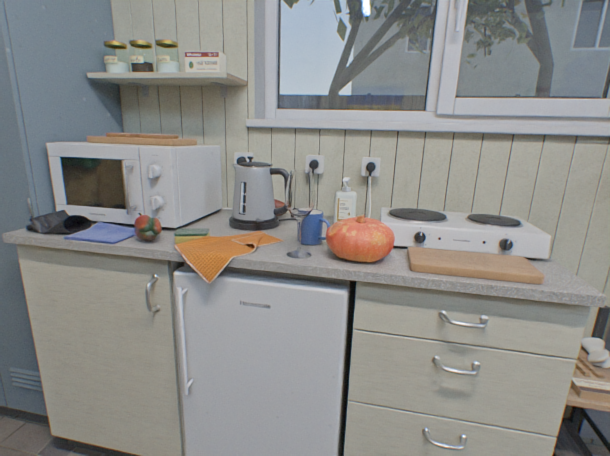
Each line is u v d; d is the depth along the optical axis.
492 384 0.908
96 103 1.415
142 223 1.022
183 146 1.187
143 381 1.157
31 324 1.200
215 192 1.420
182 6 1.398
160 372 1.132
